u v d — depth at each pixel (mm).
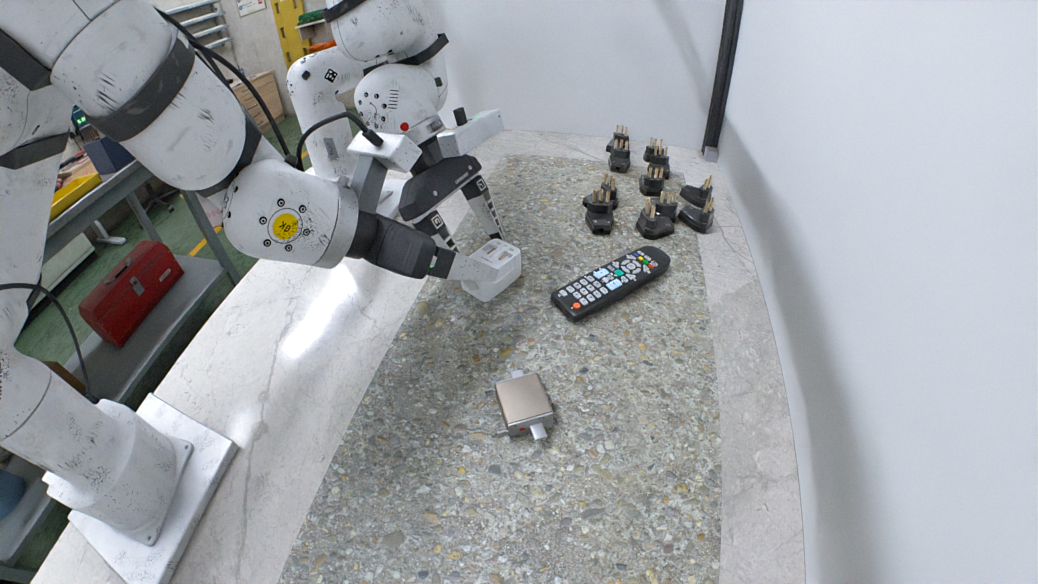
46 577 204
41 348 1371
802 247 387
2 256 170
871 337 243
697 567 268
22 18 81
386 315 494
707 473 330
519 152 820
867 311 253
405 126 391
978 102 127
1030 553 76
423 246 336
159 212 2433
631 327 465
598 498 324
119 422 267
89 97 126
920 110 179
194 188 204
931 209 178
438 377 424
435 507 322
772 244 477
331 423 383
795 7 357
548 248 576
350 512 315
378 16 322
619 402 394
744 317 468
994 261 125
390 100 374
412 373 428
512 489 334
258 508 309
